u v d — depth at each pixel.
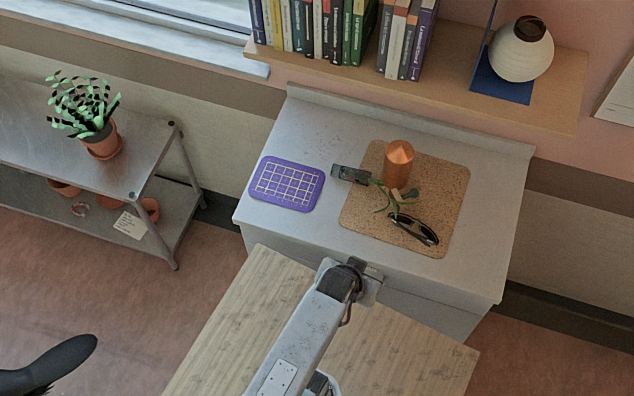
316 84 1.629
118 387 2.188
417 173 1.560
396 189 1.509
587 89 1.325
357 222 1.494
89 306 2.336
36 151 1.955
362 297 1.048
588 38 1.209
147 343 2.264
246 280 1.450
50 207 2.376
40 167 1.926
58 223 2.356
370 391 1.323
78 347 2.034
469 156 1.588
